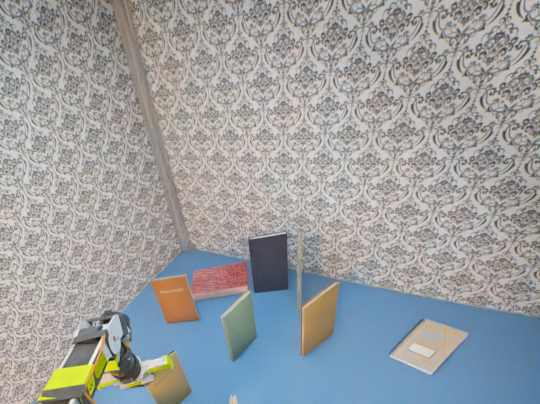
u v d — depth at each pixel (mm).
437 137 739
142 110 1075
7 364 1083
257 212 1126
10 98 829
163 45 934
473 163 737
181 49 913
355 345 973
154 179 1214
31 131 884
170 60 949
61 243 1056
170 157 1174
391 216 895
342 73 755
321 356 984
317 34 737
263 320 1119
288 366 997
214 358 1089
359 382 908
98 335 609
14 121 850
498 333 878
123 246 1230
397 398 857
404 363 903
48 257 1043
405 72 701
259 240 1035
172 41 913
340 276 1115
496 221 783
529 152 685
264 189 1051
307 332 930
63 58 878
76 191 1027
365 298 1054
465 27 626
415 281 981
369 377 908
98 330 629
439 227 851
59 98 903
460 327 915
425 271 945
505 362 834
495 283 871
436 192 805
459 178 765
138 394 1094
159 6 878
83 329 642
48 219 999
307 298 1119
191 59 915
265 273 1126
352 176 881
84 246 1117
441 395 832
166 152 1170
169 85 998
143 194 1205
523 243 785
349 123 807
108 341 618
